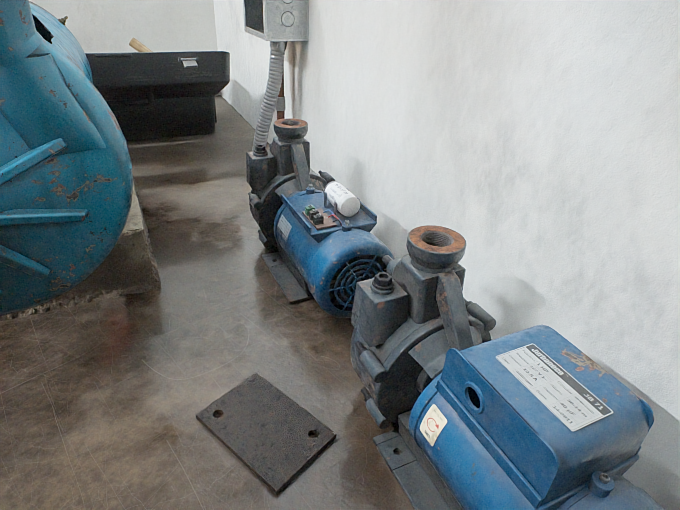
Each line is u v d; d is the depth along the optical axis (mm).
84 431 570
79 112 497
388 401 543
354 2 860
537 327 456
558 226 540
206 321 754
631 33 426
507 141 586
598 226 494
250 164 864
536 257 580
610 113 458
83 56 935
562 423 355
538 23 513
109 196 559
